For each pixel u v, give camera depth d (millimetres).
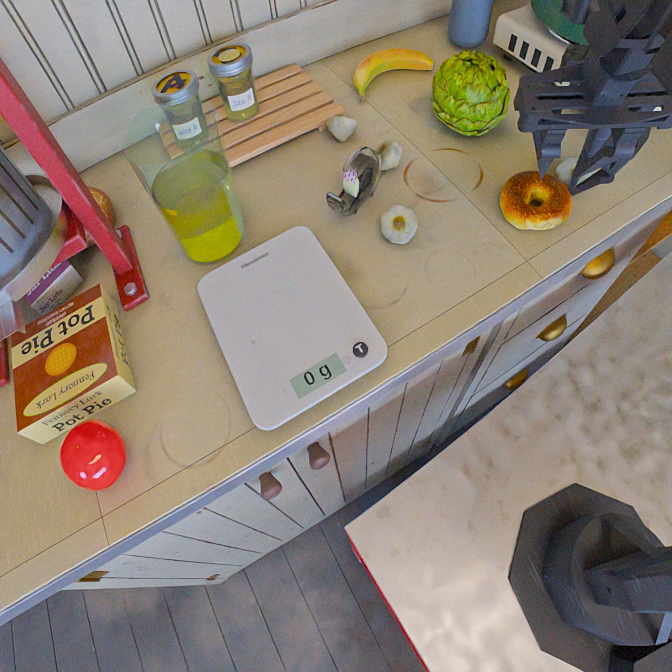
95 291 496
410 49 708
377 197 579
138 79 633
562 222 519
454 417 1073
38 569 392
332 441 640
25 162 625
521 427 567
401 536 520
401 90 700
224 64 576
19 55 532
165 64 645
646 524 488
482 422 577
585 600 394
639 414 553
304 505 900
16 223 387
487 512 521
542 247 514
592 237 515
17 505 426
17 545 405
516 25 655
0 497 432
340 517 1231
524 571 476
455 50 754
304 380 443
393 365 460
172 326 514
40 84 571
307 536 1215
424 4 783
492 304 483
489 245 523
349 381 438
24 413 427
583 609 394
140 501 417
